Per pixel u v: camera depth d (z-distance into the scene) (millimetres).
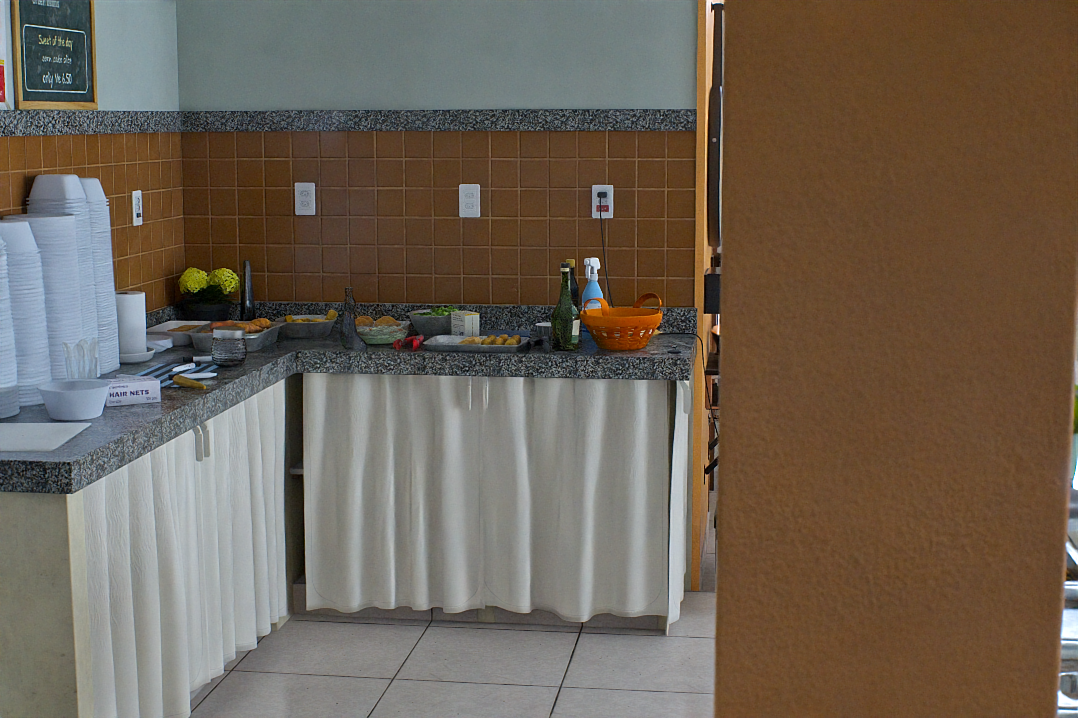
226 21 5720
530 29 5575
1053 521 1561
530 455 5259
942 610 1589
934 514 1576
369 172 5721
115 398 4213
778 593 1609
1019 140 1513
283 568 5281
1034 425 1550
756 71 1538
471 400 5236
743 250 1564
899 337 1556
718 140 5736
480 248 5706
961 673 1595
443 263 5732
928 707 1605
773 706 1627
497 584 5307
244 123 5743
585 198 5628
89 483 3624
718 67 5838
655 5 5504
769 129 1544
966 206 1529
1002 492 1564
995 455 1559
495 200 5673
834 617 1605
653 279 5637
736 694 1631
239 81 5745
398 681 4842
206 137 5786
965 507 1571
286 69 5715
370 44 5660
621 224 5624
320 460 5331
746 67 1539
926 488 1573
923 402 1562
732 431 1592
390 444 5281
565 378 5174
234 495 4808
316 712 4586
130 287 5361
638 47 5533
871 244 1547
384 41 5652
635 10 5516
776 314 1569
